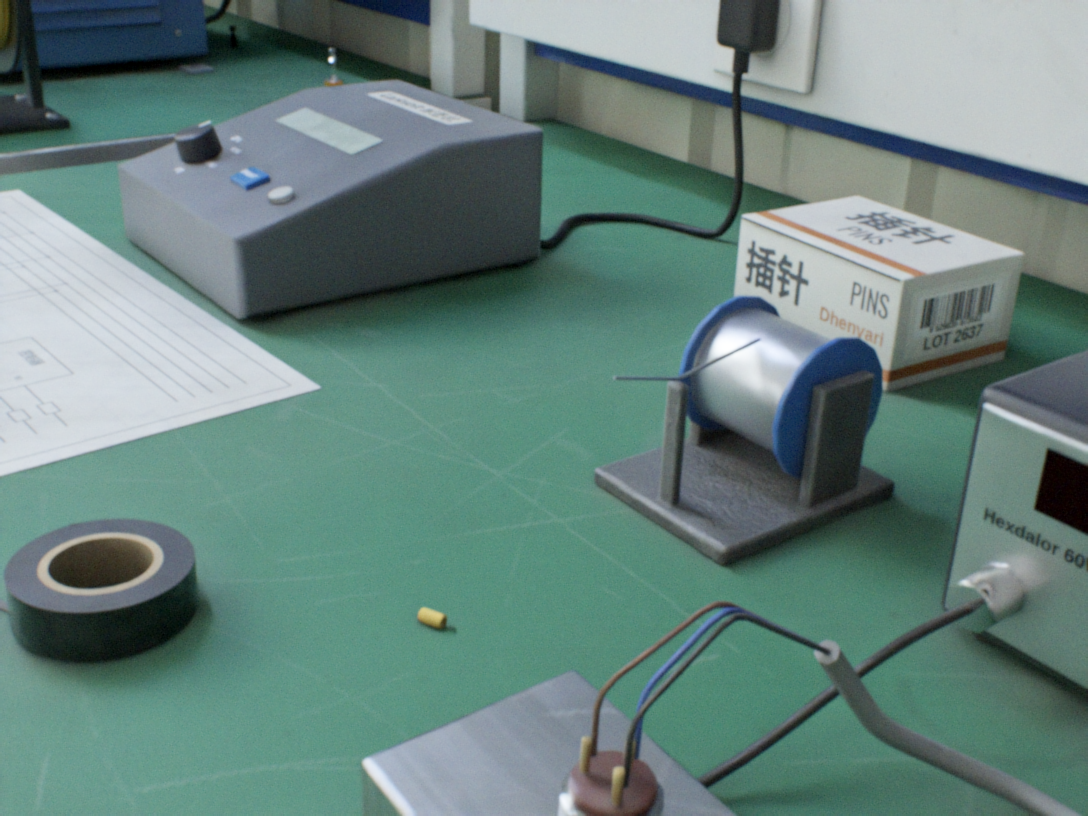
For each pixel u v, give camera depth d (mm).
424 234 736
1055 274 834
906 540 508
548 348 677
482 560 485
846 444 512
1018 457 405
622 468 539
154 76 1296
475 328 699
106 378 622
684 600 464
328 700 406
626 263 808
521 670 424
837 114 786
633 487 524
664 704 410
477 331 695
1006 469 410
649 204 931
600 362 662
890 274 620
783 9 789
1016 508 410
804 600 467
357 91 847
